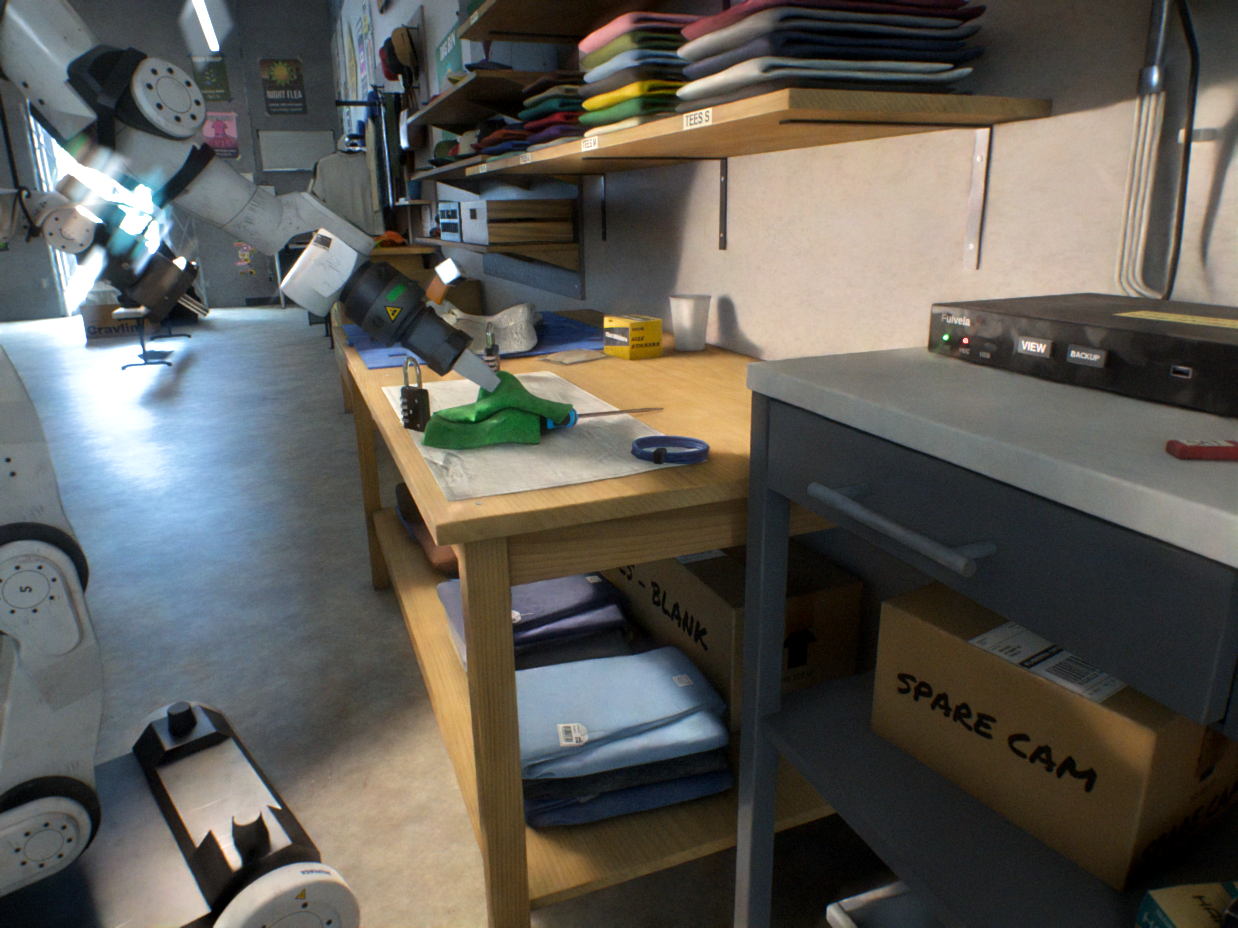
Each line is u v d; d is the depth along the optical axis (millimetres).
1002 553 536
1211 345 560
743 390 1334
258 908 1056
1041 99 941
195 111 839
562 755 1119
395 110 4851
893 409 613
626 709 1204
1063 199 952
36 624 991
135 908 1085
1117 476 451
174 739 1372
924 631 772
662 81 1232
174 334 7500
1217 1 769
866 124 966
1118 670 465
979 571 556
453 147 3089
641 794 1144
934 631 762
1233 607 405
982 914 630
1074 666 689
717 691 1340
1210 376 563
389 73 4774
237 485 3353
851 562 1424
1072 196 941
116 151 833
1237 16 755
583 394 1326
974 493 552
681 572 1416
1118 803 634
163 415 4581
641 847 1083
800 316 1475
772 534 826
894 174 1207
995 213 1046
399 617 2228
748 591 864
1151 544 438
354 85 7667
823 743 838
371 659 2020
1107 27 874
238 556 2650
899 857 690
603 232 2301
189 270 1379
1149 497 431
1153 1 802
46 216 1189
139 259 1309
